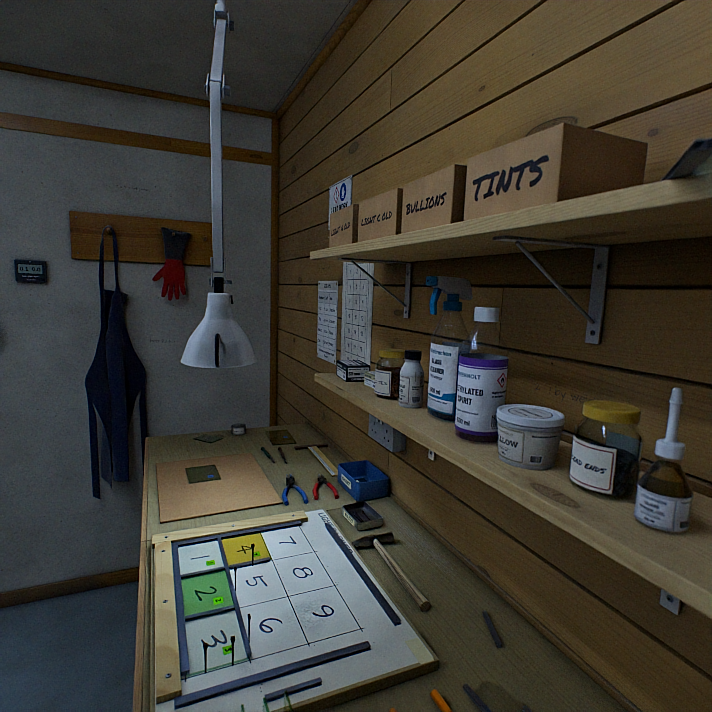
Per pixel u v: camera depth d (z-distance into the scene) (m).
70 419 2.118
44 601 2.160
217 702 0.622
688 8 0.559
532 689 0.681
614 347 0.657
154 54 1.728
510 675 0.704
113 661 1.831
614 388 0.659
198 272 2.243
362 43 1.394
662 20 0.587
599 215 0.426
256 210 2.308
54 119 1.942
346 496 1.291
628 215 0.420
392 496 1.289
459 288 0.818
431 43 1.058
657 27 0.593
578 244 0.632
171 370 2.257
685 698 0.582
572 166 0.512
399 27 1.190
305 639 0.737
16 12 1.493
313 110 1.820
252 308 2.368
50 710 1.618
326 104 1.686
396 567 0.937
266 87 1.976
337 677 0.668
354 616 0.793
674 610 0.585
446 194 0.689
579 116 0.701
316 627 0.764
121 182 2.066
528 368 0.808
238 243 2.297
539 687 0.685
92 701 1.656
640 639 0.634
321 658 0.693
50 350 2.050
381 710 0.639
